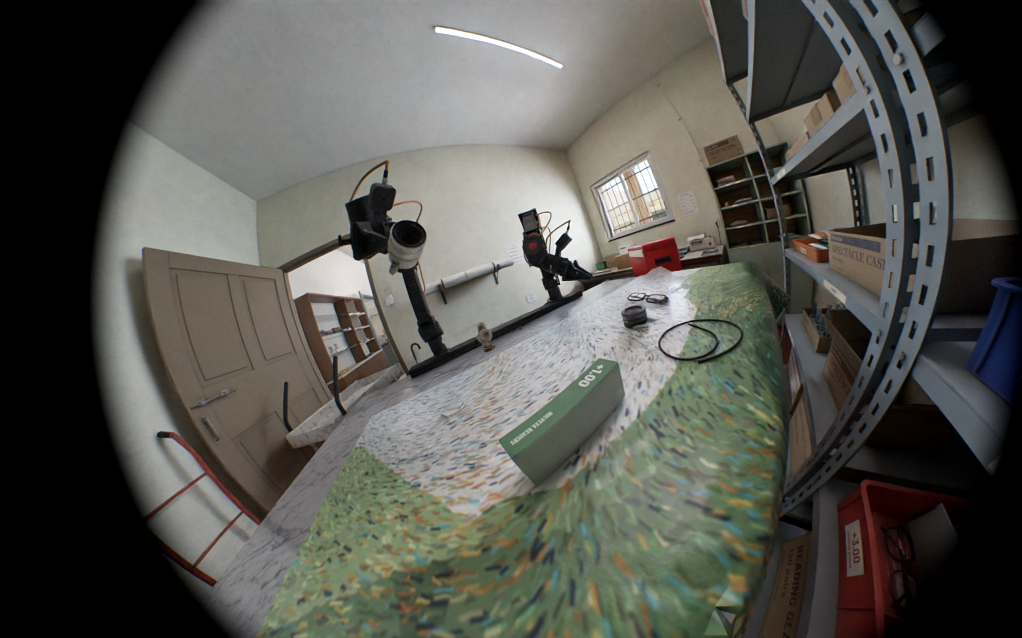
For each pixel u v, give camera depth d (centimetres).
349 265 221.7
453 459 15.9
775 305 36.1
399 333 129.7
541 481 11.9
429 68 51.5
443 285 137.8
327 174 69.6
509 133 172.7
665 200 176.0
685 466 8.8
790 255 40.3
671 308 40.1
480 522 8.1
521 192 207.8
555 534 6.9
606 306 61.4
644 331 34.8
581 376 19.4
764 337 15.4
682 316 34.0
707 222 145.8
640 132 152.3
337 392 45.8
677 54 63.2
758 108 25.5
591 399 16.5
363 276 281.9
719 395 13.2
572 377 28.8
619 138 175.8
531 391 28.3
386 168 18.5
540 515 8.7
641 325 36.6
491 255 186.6
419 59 40.8
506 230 196.7
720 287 38.6
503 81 92.2
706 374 17.1
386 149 101.5
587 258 268.5
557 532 7.1
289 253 55.0
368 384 106.9
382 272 120.8
